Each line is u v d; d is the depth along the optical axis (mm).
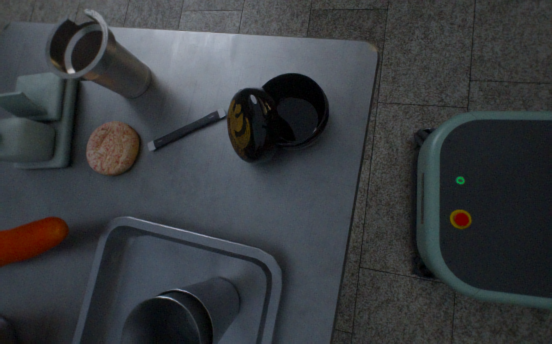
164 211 364
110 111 406
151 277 353
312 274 314
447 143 766
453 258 723
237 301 315
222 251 334
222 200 349
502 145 737
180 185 365
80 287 374
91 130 408
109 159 380
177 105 383
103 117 407
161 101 390
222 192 351
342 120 332
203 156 364
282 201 333
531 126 729
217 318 253
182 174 366
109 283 352
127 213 375
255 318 319
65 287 378
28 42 461
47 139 383
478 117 760
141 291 353
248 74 367
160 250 356
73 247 385
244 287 327
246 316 321
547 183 703
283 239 326
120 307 356
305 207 326
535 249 688
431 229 747
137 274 358
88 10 320
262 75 363
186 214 357
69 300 374
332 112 336
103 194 387
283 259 323
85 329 334
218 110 364
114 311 357
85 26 341
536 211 700
